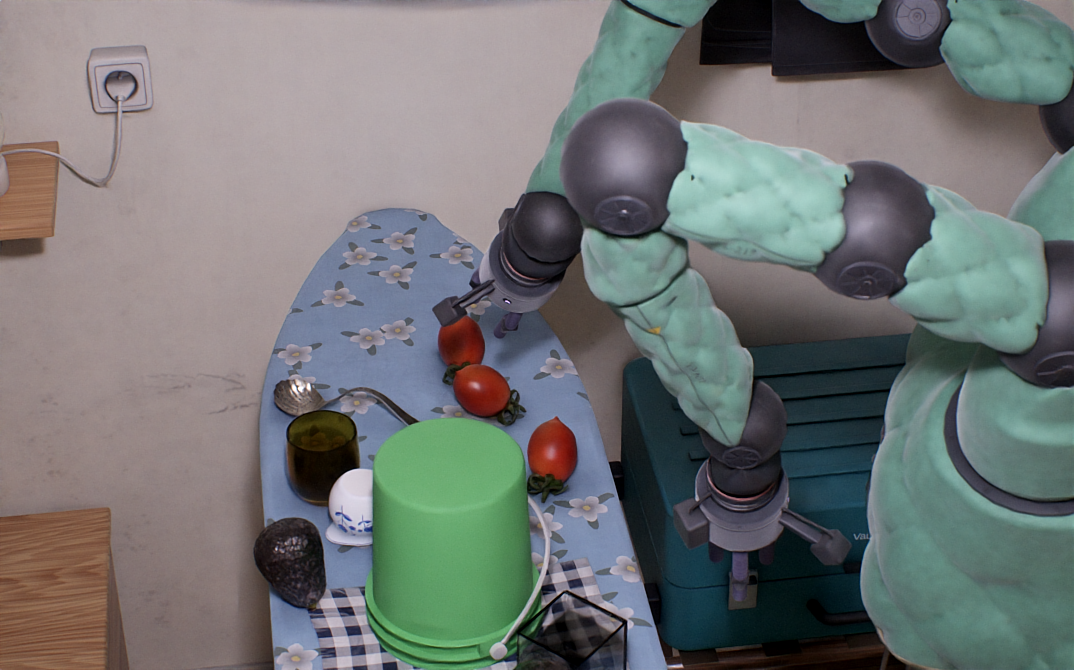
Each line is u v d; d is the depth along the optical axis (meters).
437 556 2.060
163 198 2.833
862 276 1.588
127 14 2.677
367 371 2.560
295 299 2.693
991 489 1.793
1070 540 1.787
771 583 2.726
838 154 2.950
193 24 2.698
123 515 3.121
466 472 2.076
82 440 3.034
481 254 2.776
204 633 3.271
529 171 2.892
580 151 1.551
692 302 1.685
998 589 1.867
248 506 3.145
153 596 3.215
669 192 1.549
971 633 1.896
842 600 2.761
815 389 2.865
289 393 2.504
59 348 2.941
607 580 2.249
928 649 1.937
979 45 1.935
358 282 2.720
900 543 1.885
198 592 3.224
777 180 1.567
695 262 3.017
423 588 2.086
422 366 2.568
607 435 3.169
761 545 1.941
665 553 2.705
